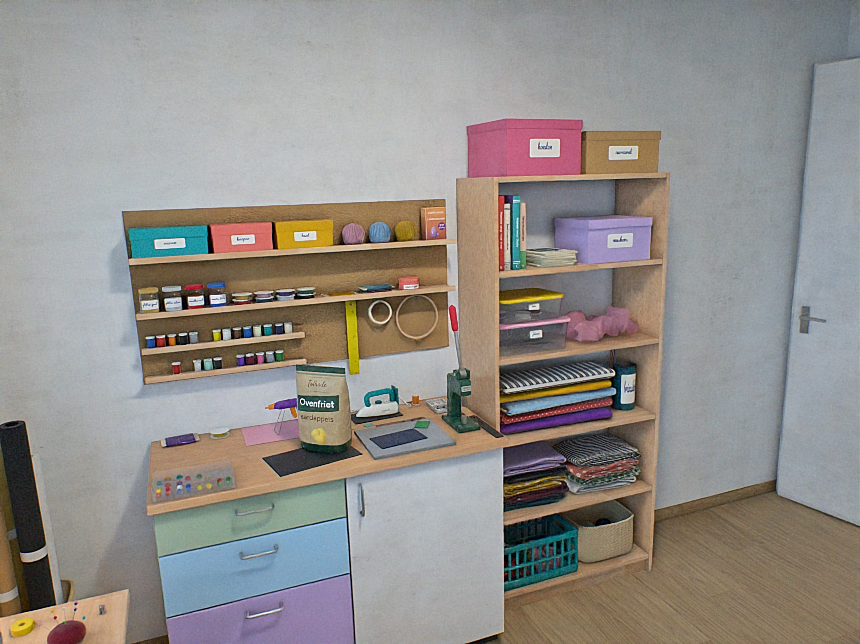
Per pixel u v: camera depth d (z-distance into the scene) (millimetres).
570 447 2938
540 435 2627
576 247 2658
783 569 2978
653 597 2806
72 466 2315
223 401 2470
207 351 2398
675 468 3406
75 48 2086
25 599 2147
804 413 3457
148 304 2217
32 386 2221
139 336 2302
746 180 3221
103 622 1591
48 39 2055
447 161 2623
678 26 2908
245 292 2409
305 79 2363
